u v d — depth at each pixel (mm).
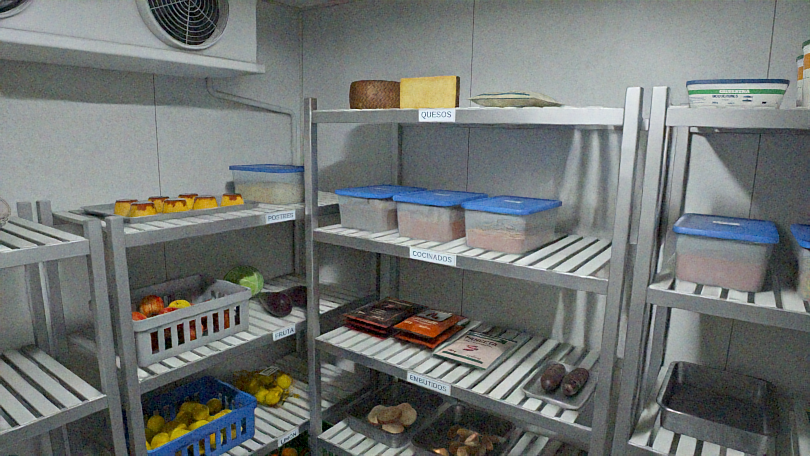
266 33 2068
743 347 1408
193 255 1923
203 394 1854
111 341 1210
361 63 2050
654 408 1285
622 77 1493
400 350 1632
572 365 1488
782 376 1359
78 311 1596
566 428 1226
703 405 1297
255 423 1808
